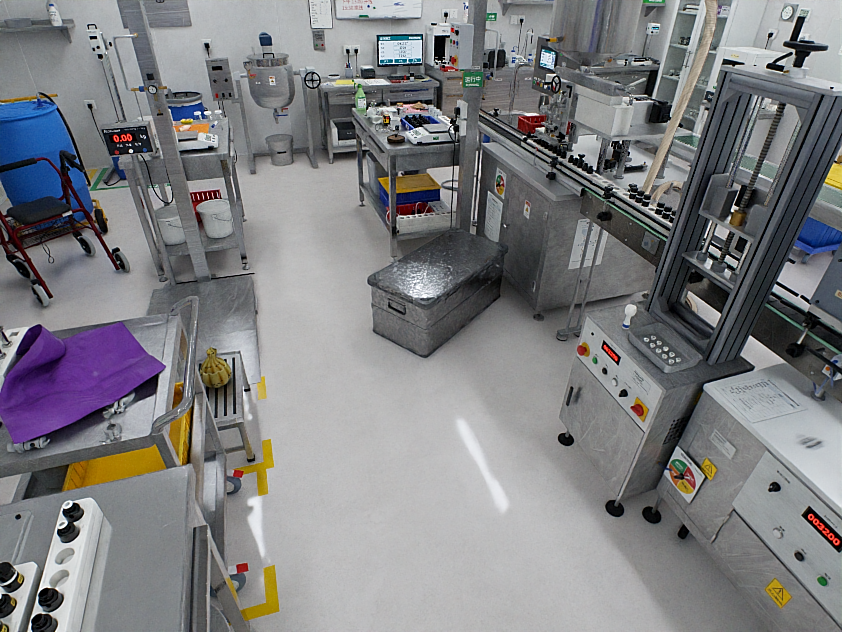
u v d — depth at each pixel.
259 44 4.833
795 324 1.462
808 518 1.220
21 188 3.381
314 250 3.566
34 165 3.333
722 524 1.508
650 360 1.572
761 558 1.379
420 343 2.571
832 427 1.343
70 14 4.234
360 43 5.112
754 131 4.680
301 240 3.692
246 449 1.999
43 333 1.262
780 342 1.521
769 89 1.226
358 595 1.611
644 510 1.869
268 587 1.624
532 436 2.180
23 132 3.217
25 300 2.988
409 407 2.313
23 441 1.054
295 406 2.306
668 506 1.896
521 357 2.622
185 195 2.831
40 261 3.387
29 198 3.426
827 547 1.184
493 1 5.281
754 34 4.732
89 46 4.406
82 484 1.365
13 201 3.461
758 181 1.421
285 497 1.908
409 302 2.455
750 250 1.354
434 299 2.432
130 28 2.319
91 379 1.256
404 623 1.542
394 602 1.594
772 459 1.301
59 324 2.793
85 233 3.749
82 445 1.096
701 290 1.788
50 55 4.348
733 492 1.448
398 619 1.551
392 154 2.980
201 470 1.407
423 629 1.528
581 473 2.021
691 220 1.576
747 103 1.387
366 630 1.523
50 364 1.312
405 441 2.147
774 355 2.663
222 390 2.048
